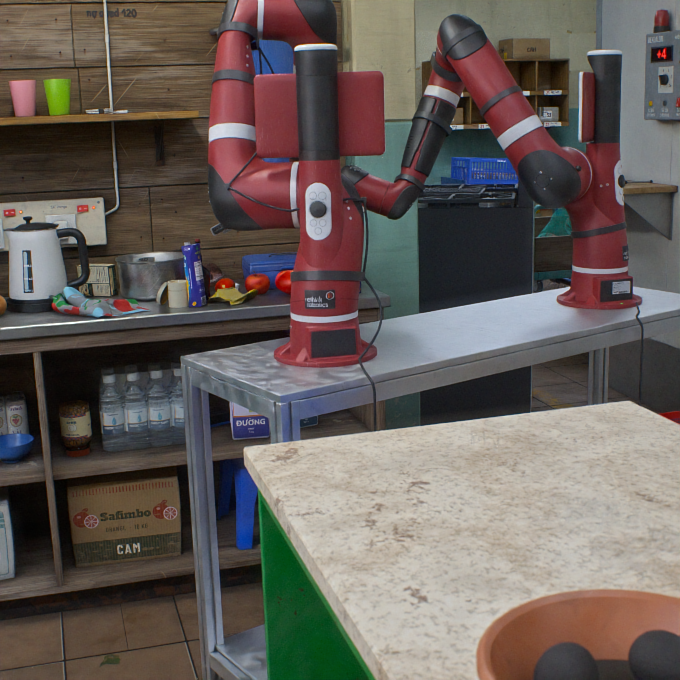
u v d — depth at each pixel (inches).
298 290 78.38
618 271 96.57
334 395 72.95
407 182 98.07
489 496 49.18
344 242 78.00
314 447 57.13
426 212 151.18
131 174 114.34
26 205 110.65
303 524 46.53
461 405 156.75
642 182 162.34
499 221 149.37
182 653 97.51
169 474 108.49
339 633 60.37
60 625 103.46
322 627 59.97
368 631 36.77
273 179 79.55
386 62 118.48
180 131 114.89
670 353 164.70
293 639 59.59
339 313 78.08
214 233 100.10
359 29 116.79
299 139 76.93
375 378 74.80
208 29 113.47
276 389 71.57
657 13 155.59
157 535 109.07
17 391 113.49
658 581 39.82
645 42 163.48
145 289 106.66
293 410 70.96
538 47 316.44
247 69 82.10
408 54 119.03
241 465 110.53
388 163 121.08
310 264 77.65
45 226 103.34
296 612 59.28
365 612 38.18
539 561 41.98
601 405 63.34
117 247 115.57
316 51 74.52
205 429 82.91
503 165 332.69
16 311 103.53
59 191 112.99
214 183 80.86
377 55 118.01
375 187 98.47
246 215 80.27
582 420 60.48
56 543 102.56
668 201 160.84
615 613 33.18
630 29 167.23
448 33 91.92
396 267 124.08
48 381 115.79
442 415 157.70
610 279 96.17
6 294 113.12
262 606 106.54
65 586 103.75
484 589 39.70
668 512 46.51
